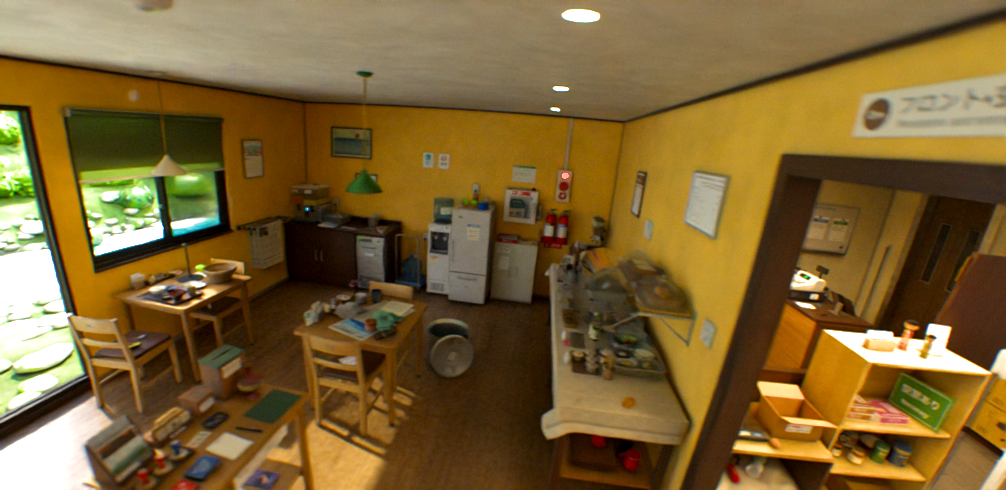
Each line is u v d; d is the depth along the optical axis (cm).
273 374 319.5
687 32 110.7
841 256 459.1
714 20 97.9
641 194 345.5
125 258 294.4
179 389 285.5
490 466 247.1
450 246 501.3
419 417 287.6
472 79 242.9
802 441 193.0
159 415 256.0
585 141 471.3
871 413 188.4
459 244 472.8
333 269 507.2
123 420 132.2
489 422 288.7
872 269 450.7
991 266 182.3
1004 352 182.2
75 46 174.1
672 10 95.0
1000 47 66.4
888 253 429.2
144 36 154.2
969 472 247.7
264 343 364.8
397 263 538.3
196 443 146.9
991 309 190.6
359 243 490.3
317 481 222.3
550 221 486.5
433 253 504.8
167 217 331.0
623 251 399.1
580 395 207.1
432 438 267.6
